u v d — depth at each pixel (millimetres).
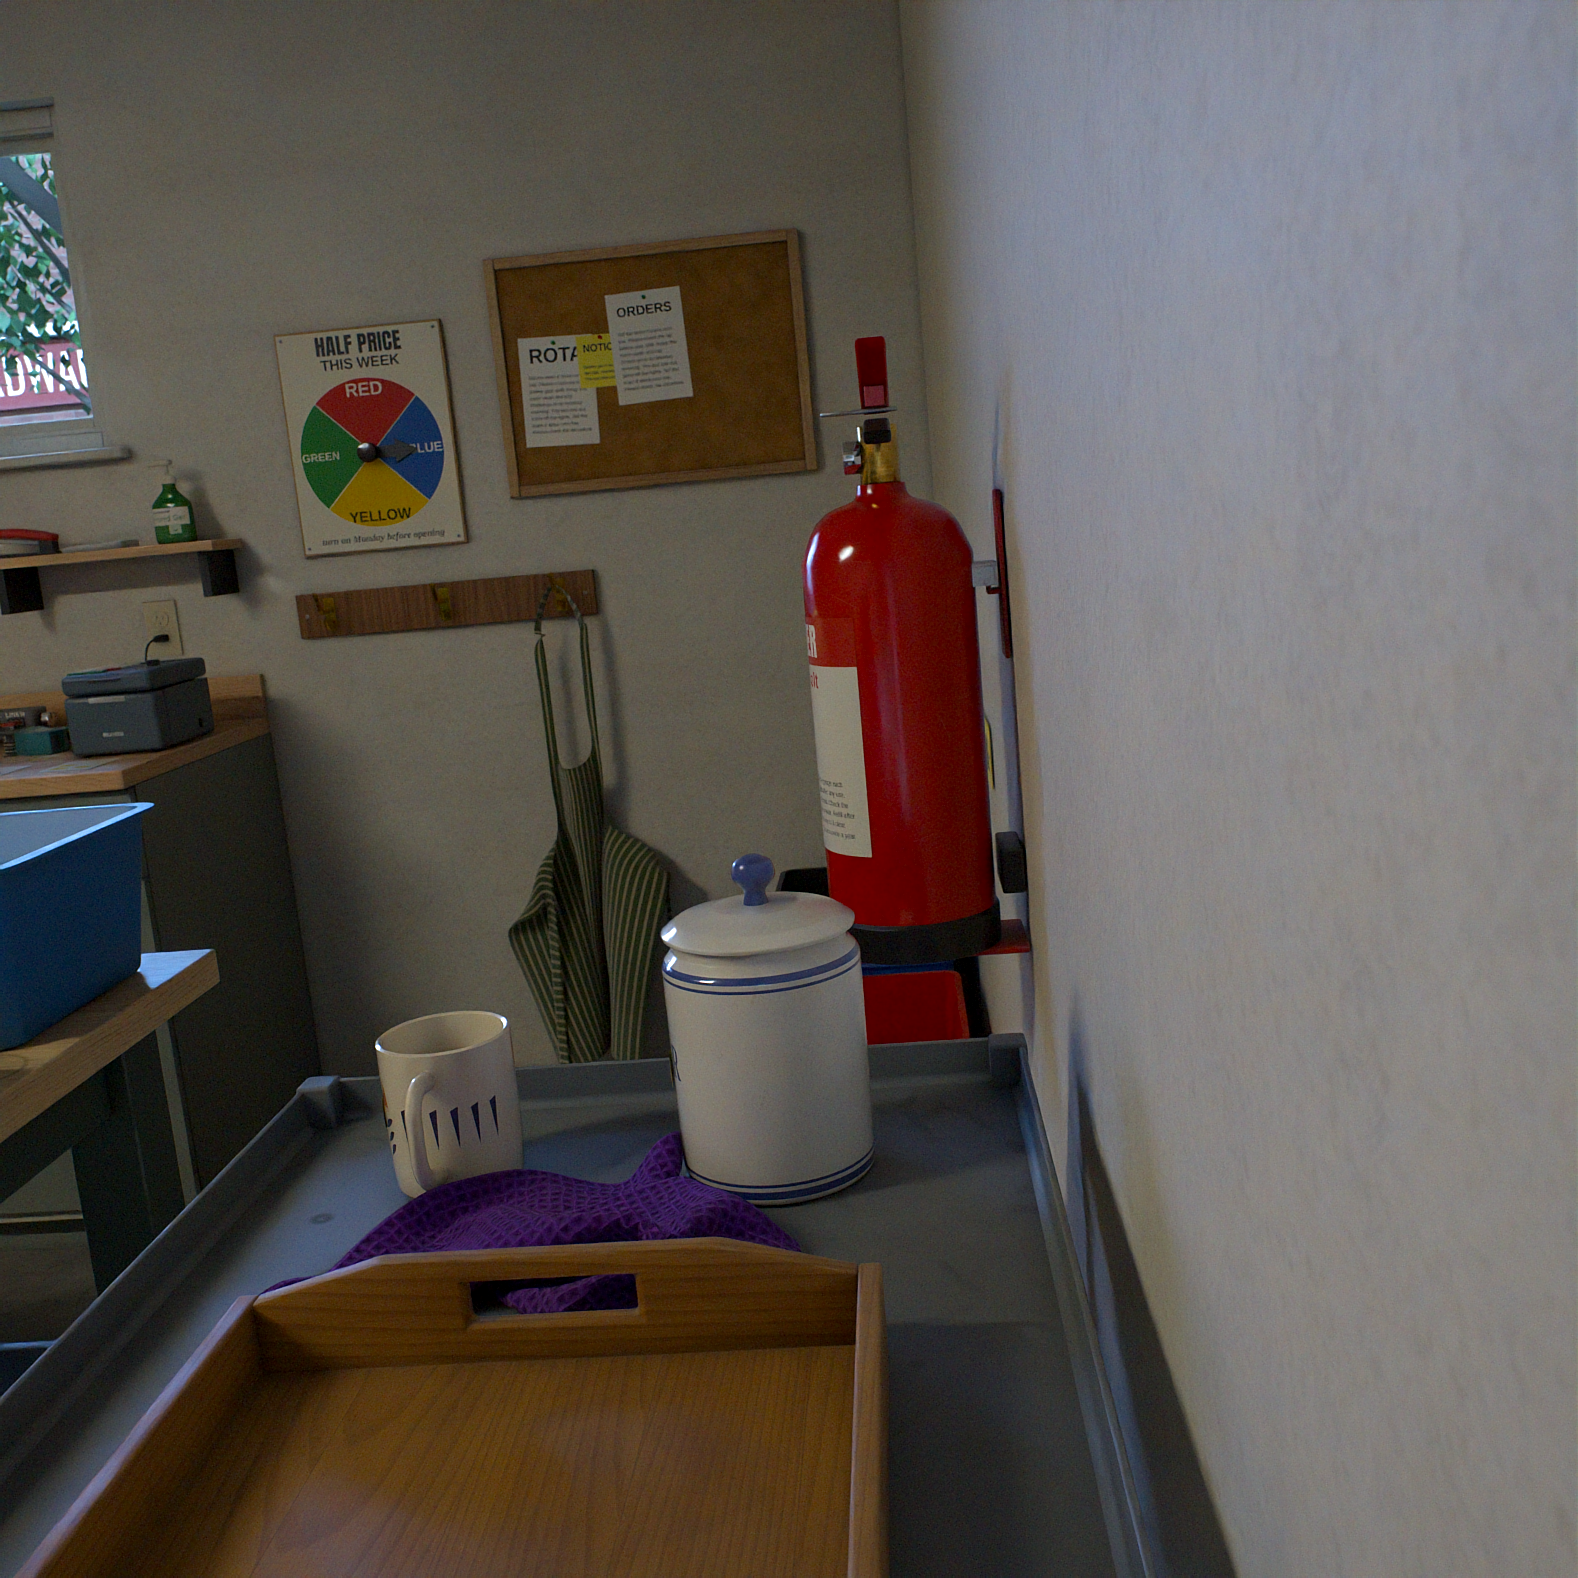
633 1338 730
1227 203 415
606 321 3061
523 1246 789
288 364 3114
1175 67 469
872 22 2944
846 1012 892
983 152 1215
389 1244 869
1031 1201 872
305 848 3315
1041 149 828
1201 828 520
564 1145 1008
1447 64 254
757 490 3118
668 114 2996
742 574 3151
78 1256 2866
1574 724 225
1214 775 491
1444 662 277
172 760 2819
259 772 3195
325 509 3164
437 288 3083
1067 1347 722
